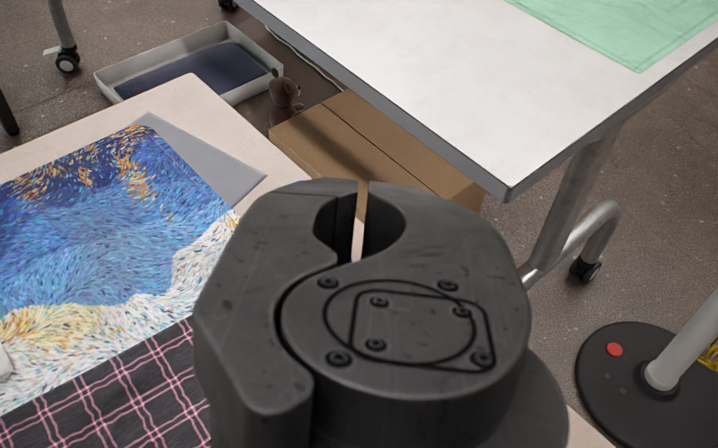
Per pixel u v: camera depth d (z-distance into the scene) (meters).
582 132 0.677
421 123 0.673
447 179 1.321
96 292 0.509
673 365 1.158
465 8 0.828
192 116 0.660
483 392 0.098
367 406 0.095
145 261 0.531
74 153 0.610
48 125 1.682
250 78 1.825
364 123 1.423
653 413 1.207
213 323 0.105
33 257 0.528
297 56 1.944
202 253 0.540
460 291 0.123
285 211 0.151
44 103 1.739
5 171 0.595
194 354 0.111
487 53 0.763
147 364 0.469
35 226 0.549
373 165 1.337
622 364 1.272
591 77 0.743
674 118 1.845
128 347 0.479
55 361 0.468
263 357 0.098
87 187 0.582
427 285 0.124
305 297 0.116
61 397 0.449
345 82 0.743
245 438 0.091
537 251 1.043
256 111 1.765
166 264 0.531
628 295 1.421
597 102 0.712
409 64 0.740
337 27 0.782
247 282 0.119
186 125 0.650
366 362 0.100
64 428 0.435
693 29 0.822
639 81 0.743
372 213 0.180
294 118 1.422
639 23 0.824
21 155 0.609
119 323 0.492
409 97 0.700
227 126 0.652
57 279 0.515
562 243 1.047
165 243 0.545
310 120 1.420
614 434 1.190
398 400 0.093
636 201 1.615
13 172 0.594
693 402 1.227
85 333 0.484
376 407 0.094
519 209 1.575
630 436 1.185
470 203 1.383
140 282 0.517
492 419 0.104
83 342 0.479
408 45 0.765
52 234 0.545
